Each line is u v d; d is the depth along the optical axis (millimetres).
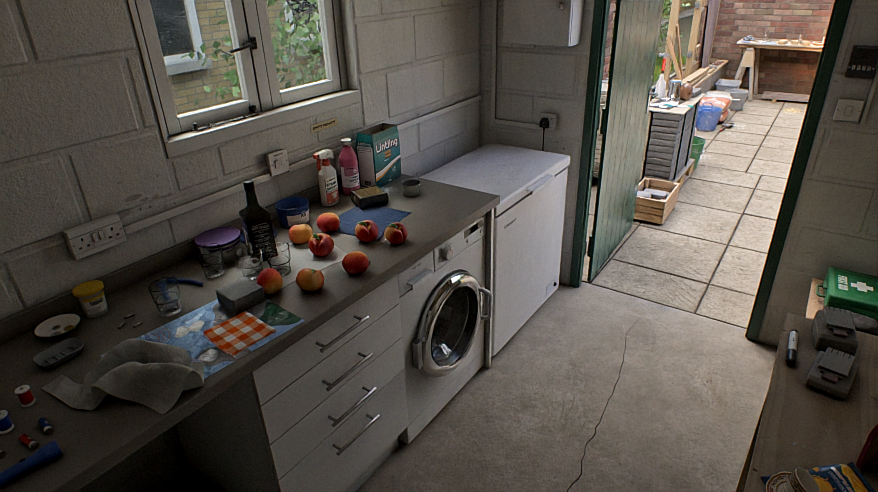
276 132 2036
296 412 1585
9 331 1444
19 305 1472
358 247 1874
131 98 1586
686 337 2836
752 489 930
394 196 2279
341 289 1633
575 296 3217
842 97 2192
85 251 1541
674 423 2314
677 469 2104
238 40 1883
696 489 2022
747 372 2582
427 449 2233
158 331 1466
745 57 7188
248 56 1930
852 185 2291
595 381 2561
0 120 1338
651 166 4382
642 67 3256
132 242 1685
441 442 2263
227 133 1867
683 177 4668
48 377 1310
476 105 3152
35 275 1483
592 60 2716
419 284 1953
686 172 4870
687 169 4723
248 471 1697
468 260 2278
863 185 2269
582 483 2063
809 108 2273
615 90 2891
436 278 2099
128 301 1608
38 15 1349
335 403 1728
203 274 1739
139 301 1606
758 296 2690
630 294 3219
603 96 4403
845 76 2128
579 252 3190
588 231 3982
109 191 1594
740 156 5372
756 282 3293
